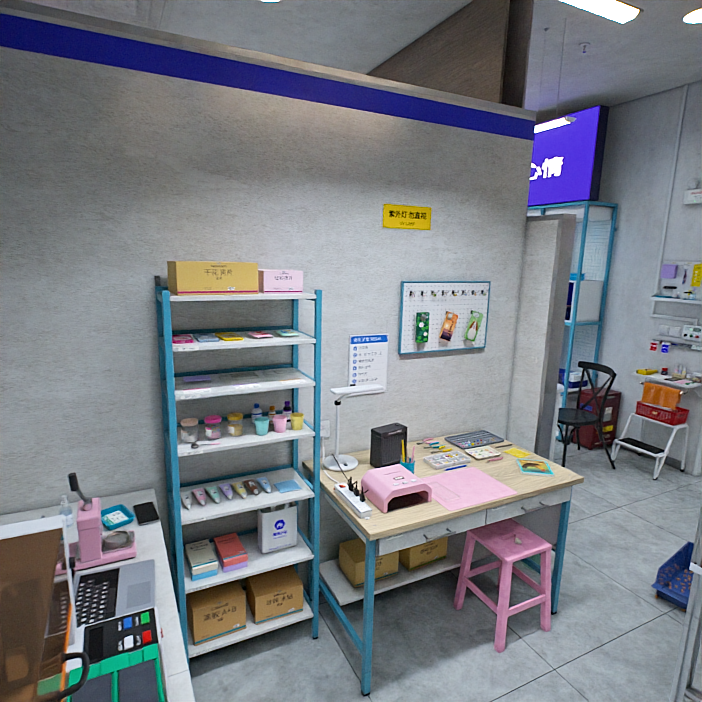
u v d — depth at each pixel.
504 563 2.134
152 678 0.965
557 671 2.077
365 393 2.435
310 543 2.221
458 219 2.495
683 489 3.792
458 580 2.416
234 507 1.940
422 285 2.449
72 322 1.801
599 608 2.463
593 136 4.184
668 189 4.084
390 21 2.977
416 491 1.929
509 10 2.699
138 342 1.917
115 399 1.919
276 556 2.115
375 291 2.356
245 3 2.804
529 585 2.625
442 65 2.988
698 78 3.769
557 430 4.833
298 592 2.172
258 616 2.109
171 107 1.813
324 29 3.102
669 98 4.027
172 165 1.852
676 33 3.046
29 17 1.580
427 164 2.351
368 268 2.315
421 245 2.424
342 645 2.190
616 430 4.665
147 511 1.839
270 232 2.070
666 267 4.066
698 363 3.966
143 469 2.020
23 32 1.580
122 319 1.875
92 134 1.718
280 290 1.902
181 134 1.845
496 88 2.598
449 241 2.496
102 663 1.002
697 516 3.389
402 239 2.368
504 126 2.512
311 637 2.232
